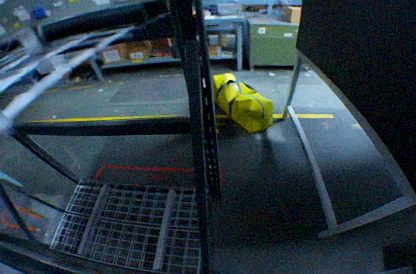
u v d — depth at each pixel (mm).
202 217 540
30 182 1466
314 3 822
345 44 673
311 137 1612
